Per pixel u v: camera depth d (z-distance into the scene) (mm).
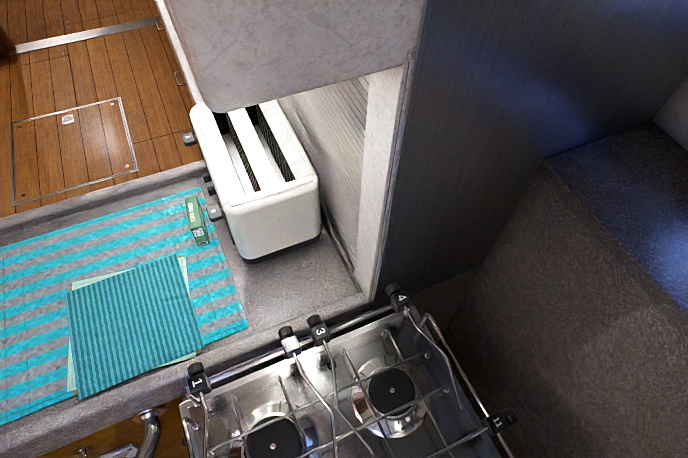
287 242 927
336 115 706
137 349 846
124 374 819
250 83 373
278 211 829
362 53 397
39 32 2974
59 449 859
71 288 916
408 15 386
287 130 894
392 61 420
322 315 869
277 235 891
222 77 357
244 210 789
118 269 945
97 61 2813
